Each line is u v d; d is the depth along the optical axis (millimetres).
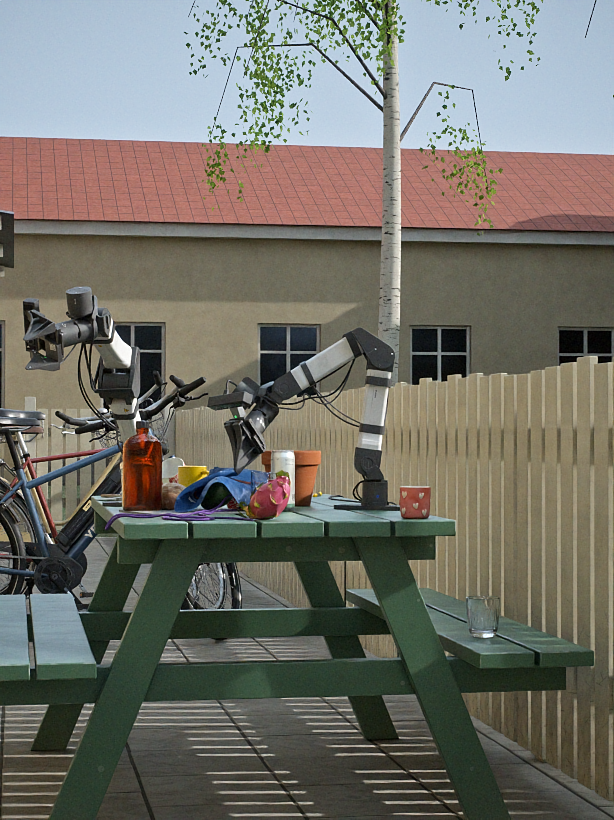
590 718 4027
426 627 3766
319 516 3785
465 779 3778
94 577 10427
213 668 3721
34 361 3751
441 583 5429
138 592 9454
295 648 7029
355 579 6795
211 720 5285
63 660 3524
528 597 4522
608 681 3905
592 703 4028
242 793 4218
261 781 4364
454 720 3775
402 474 6003
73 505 14229
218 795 4196
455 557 5261
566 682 4199
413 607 3761
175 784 4325
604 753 3928
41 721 4807
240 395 3984
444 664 3772
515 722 4642
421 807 4067
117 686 3646
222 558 3726
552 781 4365
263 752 4764
